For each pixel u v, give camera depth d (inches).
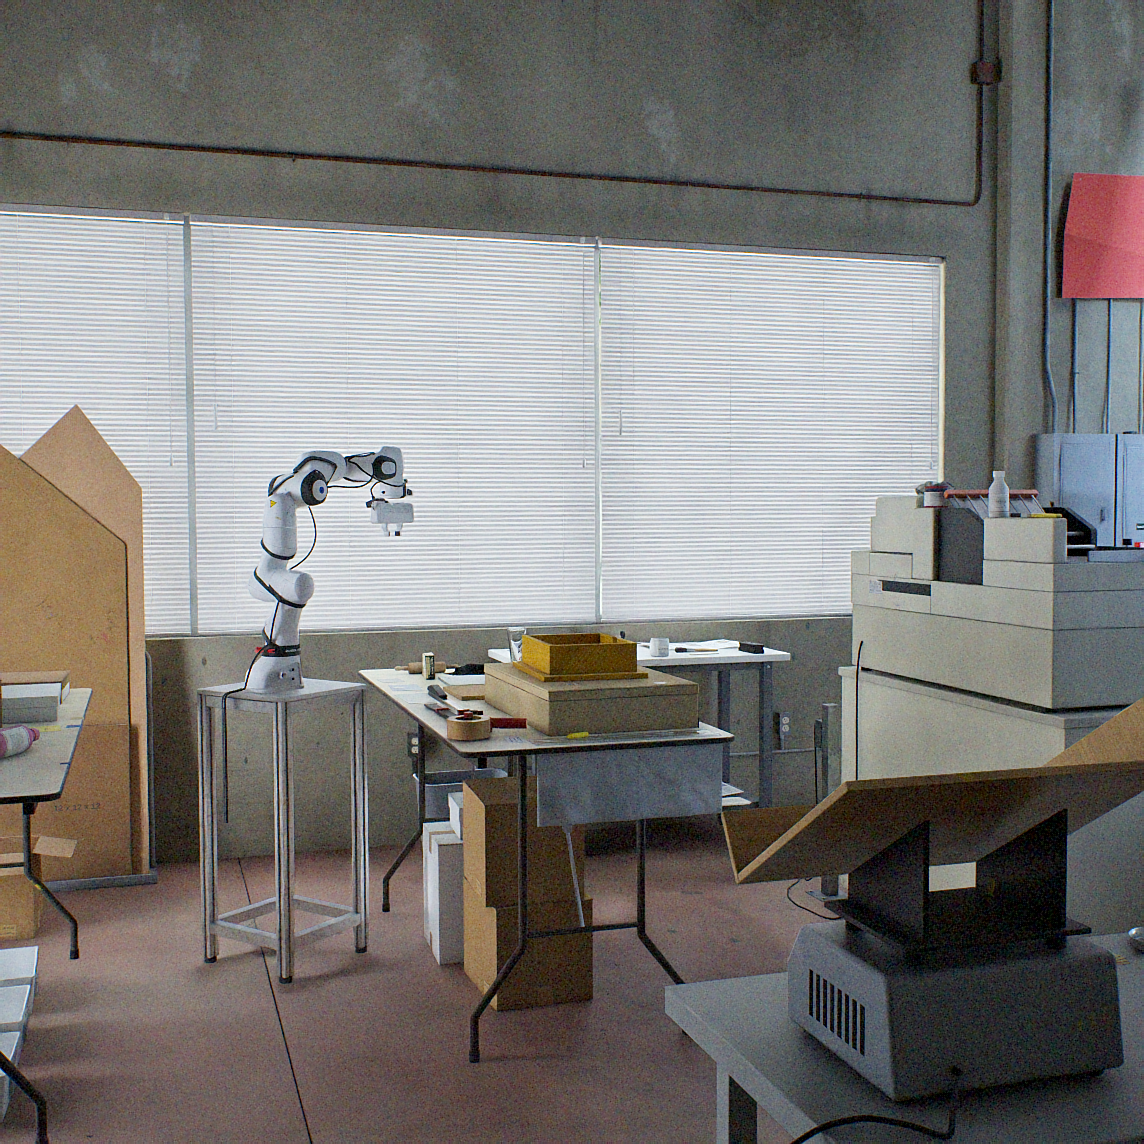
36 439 217.34
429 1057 145.08
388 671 201.18
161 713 224.01
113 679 216.09
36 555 213.88
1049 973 63.92
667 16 244.45
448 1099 134.76
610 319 245.00
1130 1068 65.79
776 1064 66.45
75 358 218.68
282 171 225.73
